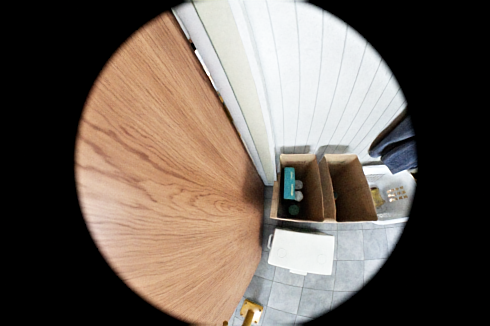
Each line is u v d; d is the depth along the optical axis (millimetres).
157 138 120
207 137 251
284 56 164
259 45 153
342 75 147
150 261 69
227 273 223
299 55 151
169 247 104
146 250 71
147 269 60
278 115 342
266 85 251
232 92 295
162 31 77
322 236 478
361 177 257
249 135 485
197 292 106
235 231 339
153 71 93
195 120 207
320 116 286
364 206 218
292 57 161
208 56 188
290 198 413
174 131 152
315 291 385
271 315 345
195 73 194
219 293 157
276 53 162
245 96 315
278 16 87
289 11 73
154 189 109
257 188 818
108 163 55
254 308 414
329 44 103
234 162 413
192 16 89
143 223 81
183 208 154
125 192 70
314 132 359
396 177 257
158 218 104
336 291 308
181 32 116
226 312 141
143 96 89
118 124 64
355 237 511
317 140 392
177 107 155
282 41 133
